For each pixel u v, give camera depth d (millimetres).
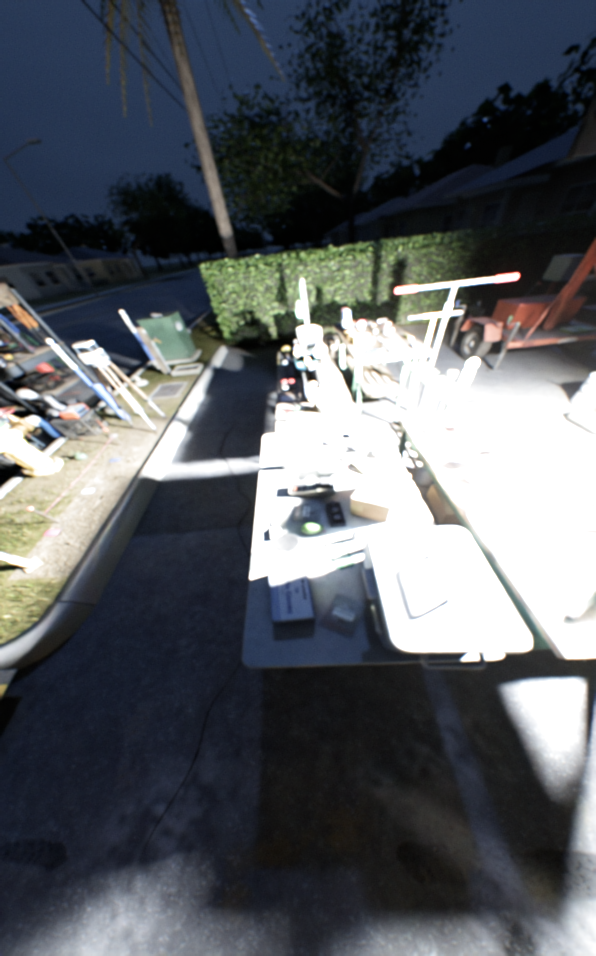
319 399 2136
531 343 3330
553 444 1321
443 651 563
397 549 752
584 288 3141
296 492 1272
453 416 1603
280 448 1613
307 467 1457
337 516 1098
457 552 727
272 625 864
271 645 820
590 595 791
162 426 3163
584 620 744
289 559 1040
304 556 1043
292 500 1279
